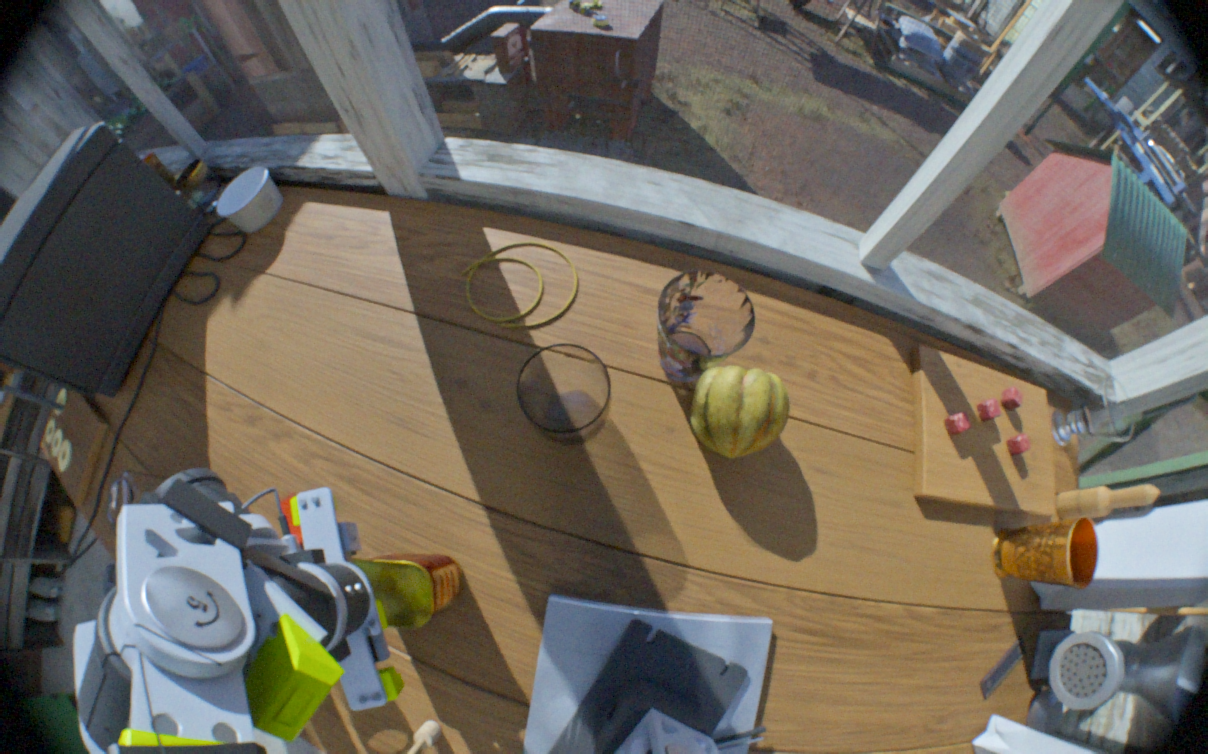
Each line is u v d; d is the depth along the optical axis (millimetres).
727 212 458
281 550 168
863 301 539
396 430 398
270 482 371
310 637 117
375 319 446
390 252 482
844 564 349
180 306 461
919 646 308
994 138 218
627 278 465
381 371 421
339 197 526
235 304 458
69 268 265
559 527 366
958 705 273
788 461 389
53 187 203
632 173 480
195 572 86
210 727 52
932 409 387
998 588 322
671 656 300
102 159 262
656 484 382
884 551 351
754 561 354
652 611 329
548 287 460
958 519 358
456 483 379
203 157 559
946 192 293
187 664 58
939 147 278
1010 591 318
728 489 379
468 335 437
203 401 403
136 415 391
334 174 515
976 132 224
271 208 507
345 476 378
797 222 456
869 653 312
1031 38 138
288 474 375
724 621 319
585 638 314
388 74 355
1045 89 155
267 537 161
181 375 417
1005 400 380
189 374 417
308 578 153
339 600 170
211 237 513
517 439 397
